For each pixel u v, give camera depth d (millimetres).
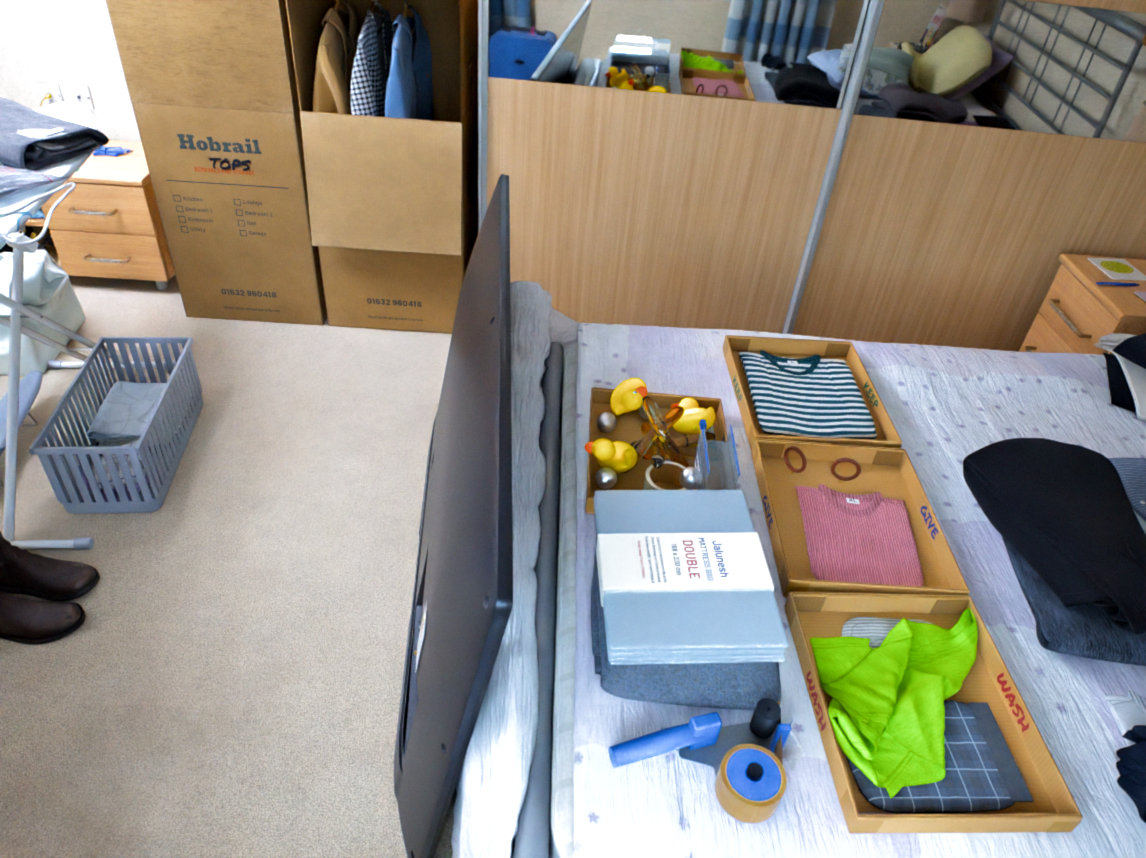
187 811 1616
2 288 2519
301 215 2755
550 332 2302
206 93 2504
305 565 2132
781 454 1716
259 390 2698
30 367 2642
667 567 1296
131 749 1706
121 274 3060
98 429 2340
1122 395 1991
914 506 1633
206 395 2657
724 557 1317
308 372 2797
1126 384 2037
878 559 1496
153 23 2378
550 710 1306
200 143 2601
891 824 1089
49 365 2686
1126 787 1159
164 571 2081
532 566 1503
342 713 1809
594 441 1717
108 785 1643
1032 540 1473
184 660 1883
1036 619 1401
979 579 1494
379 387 2760
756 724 1189
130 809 1610
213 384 2705
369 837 1604
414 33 2694
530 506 1589
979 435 1841
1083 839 1116
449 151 2604
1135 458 1775
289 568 2120
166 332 2923
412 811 1494
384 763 1726
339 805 1649
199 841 1573
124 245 2985
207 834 1584
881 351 2060
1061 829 1116
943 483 1702
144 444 2119
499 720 1227
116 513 2224
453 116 3061
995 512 1551
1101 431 1890
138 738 1726
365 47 2486
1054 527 1475
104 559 2096
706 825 1096
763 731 1188
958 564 1521
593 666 1288
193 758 1702
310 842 1588
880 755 1174
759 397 1844
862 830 1097
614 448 1586
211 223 2774
